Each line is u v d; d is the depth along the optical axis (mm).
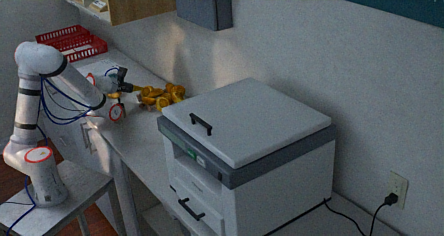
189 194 1584
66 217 1813
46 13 3493
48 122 3486
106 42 3052
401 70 1275
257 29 1779
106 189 1997
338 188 1674
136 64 2847
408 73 1257
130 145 2037
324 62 1531
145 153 1973
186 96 2418
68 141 3020
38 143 3783
